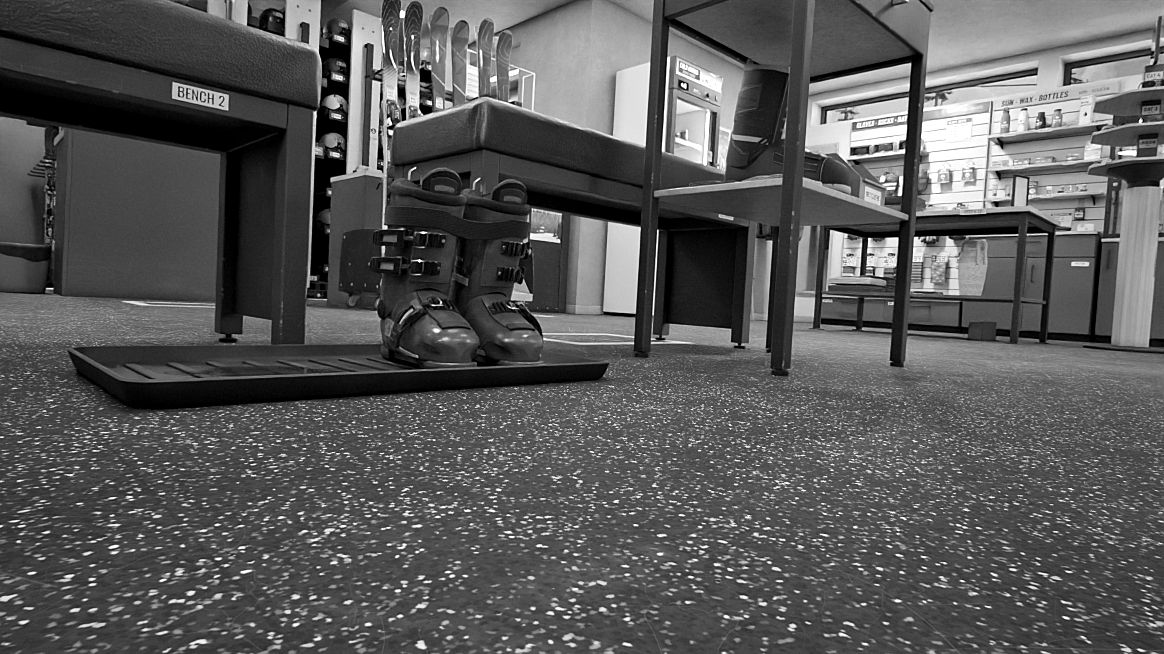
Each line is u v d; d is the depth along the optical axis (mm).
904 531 371
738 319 1948
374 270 966
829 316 6631
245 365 890
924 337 4096
